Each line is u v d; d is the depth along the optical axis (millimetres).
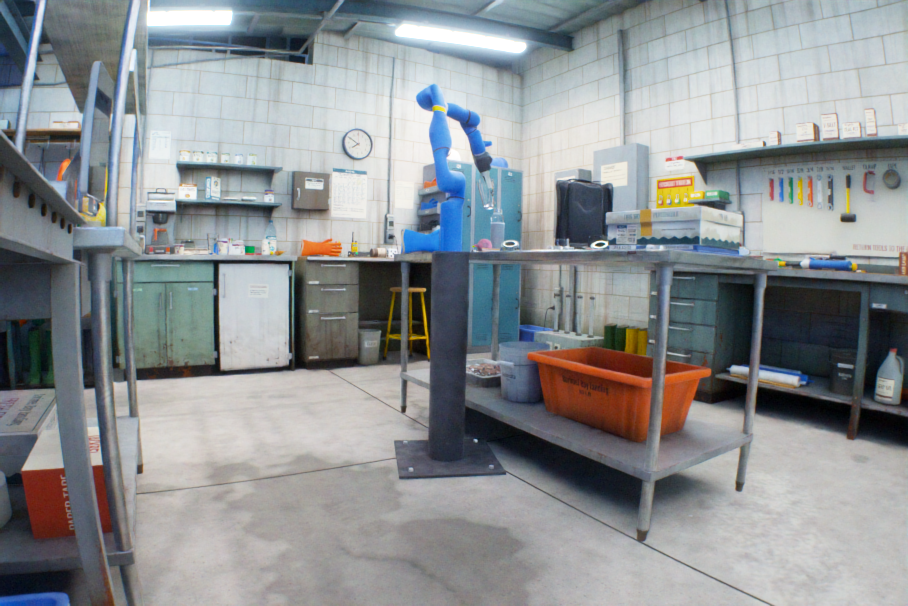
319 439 2402
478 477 2010
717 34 3469
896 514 1436
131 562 925
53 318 649
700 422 1954
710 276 3061
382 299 4916
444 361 2102
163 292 3393
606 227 2300
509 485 1934
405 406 2901
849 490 1697
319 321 3975
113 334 3720
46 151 3324
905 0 2206
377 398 3210
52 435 1101
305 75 4349
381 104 4749
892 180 2468
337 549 1435
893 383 2177
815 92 2862
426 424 2699
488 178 2590
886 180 2473
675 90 3882
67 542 907
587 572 1330
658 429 1450
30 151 3254
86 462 685
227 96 4027
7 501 946
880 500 1566
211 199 3897
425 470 2036
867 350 2456
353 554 1413
